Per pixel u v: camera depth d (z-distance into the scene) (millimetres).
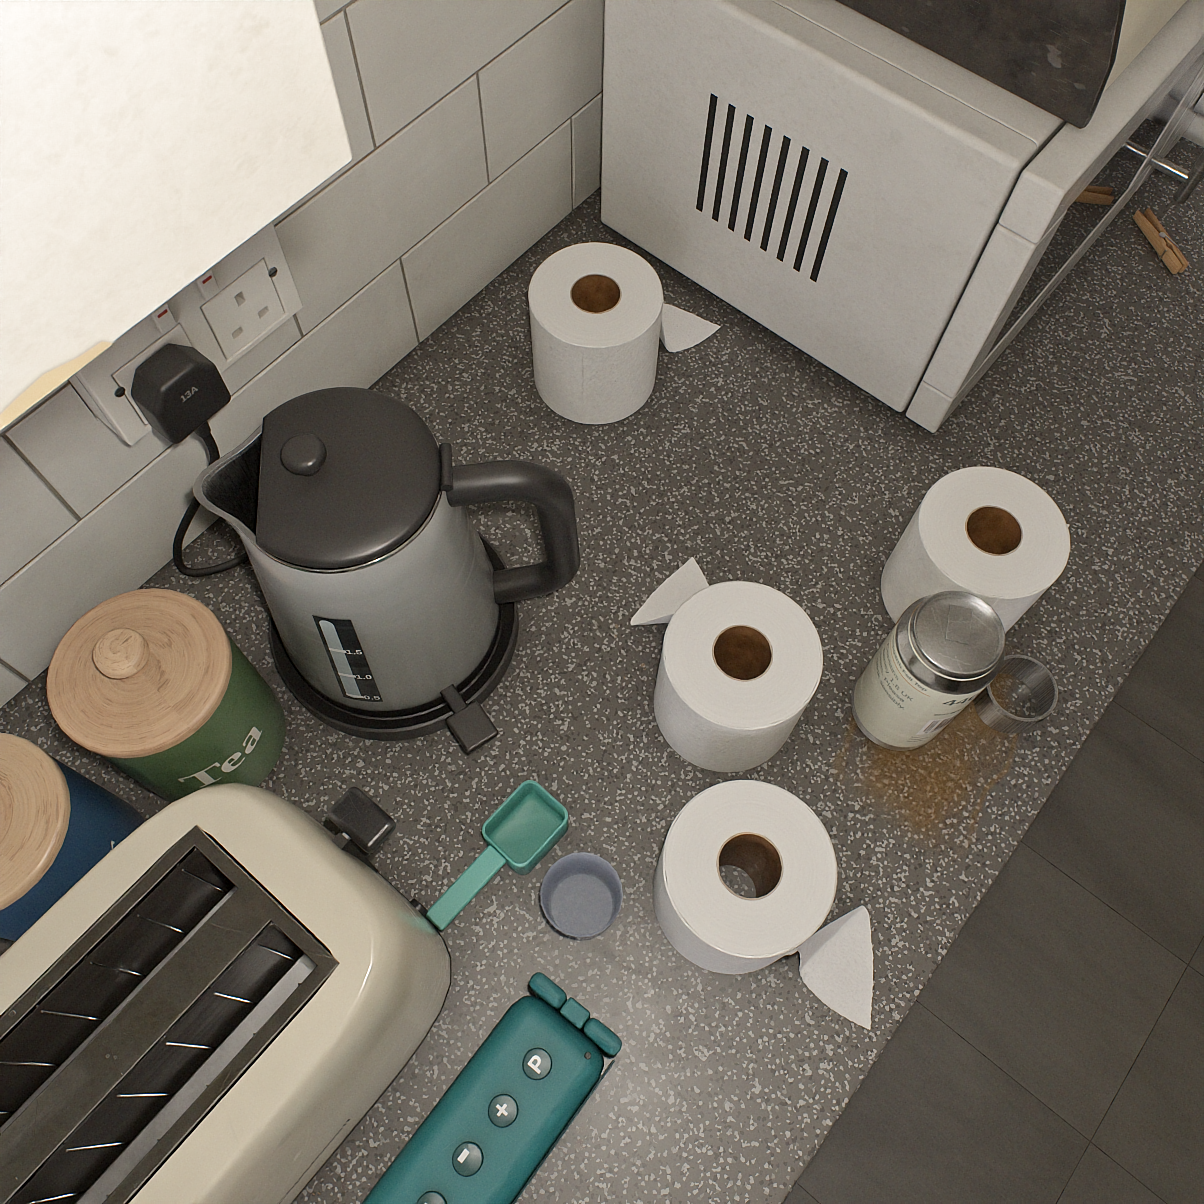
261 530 562
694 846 612
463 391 869
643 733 745
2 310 189
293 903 507
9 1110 532
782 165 741
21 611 700
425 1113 638
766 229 799
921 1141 1445
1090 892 1595
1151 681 1745
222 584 789
